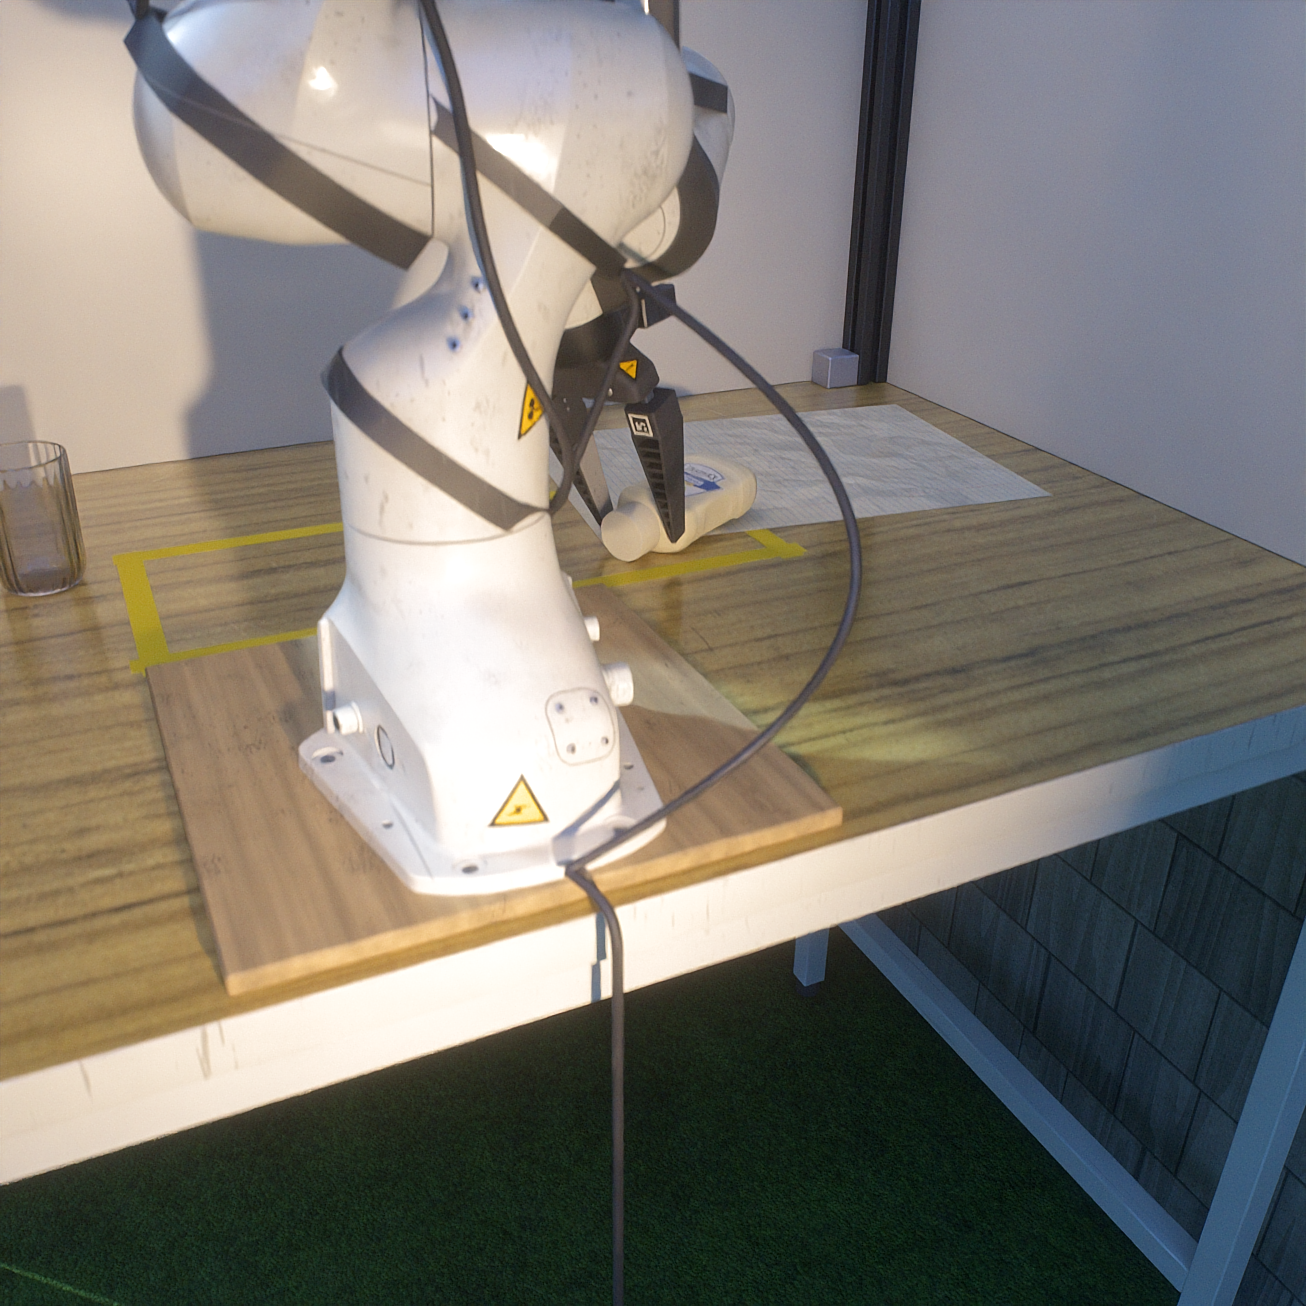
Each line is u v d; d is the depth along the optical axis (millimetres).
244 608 918
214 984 570
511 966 609
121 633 880
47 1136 547
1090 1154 1350
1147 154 1072
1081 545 1043
